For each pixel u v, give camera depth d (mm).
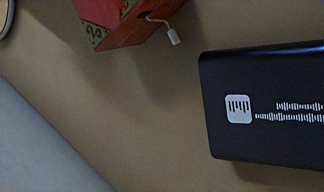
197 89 279
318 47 204
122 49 322
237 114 241
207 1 261
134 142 333
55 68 390
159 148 314
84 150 382
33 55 412
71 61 370
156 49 298
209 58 249
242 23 247
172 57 289
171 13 278
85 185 365
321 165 213
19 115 424
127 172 345
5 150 380
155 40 297
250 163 261
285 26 229
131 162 340
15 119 418
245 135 240
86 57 355
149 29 287
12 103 438
